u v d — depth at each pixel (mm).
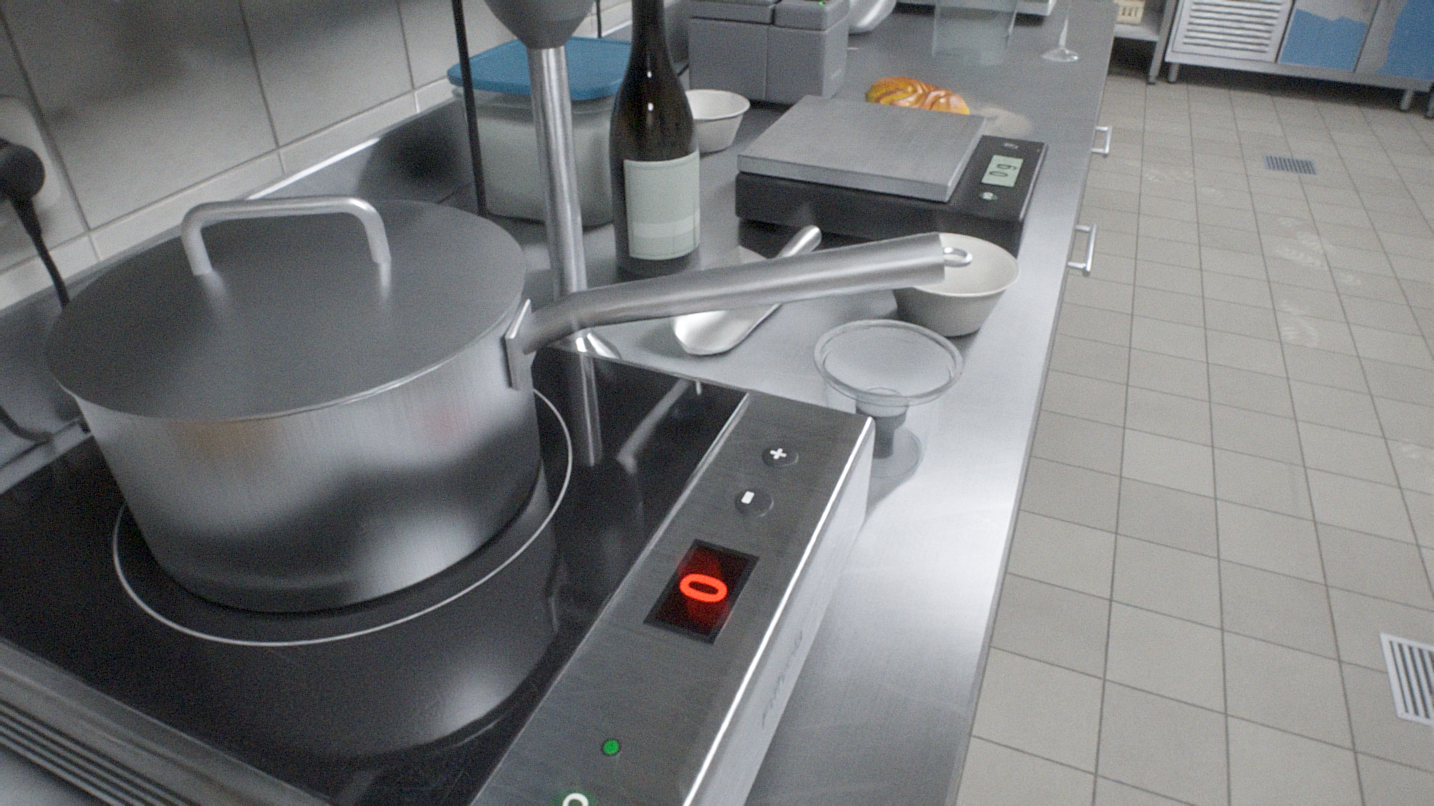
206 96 769
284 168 867
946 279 844
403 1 962
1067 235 962
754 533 447
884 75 1471
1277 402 2270
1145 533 1879
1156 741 1471
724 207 1023
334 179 882
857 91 1396
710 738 352
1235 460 2078
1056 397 2291
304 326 369
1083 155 1165
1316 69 4323
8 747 452
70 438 670
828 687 487
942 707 476
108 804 428
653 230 850
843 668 497
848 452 500
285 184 828
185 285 396
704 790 337
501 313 394
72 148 672
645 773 340
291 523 368
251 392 341
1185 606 1712
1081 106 1339
